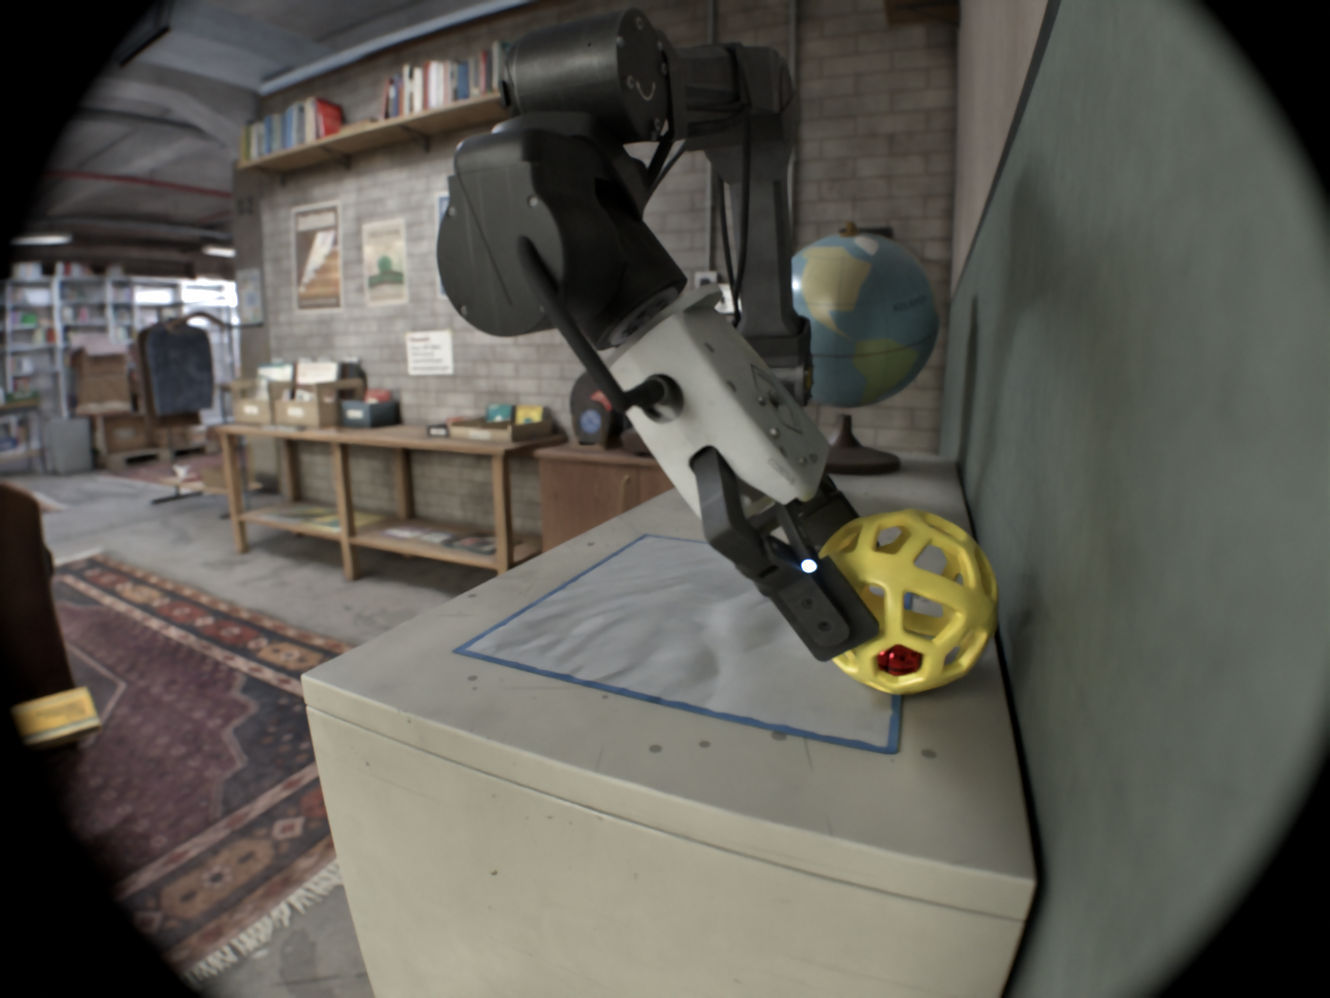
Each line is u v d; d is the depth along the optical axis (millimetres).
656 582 436
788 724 268
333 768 305
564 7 2445
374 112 2916
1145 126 148
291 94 3121
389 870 304
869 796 222
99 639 2140
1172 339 132
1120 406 170
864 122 2108
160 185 5597
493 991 292
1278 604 80
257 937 1014
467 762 262
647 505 664
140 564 3014
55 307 7231
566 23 247
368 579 2943
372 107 2916
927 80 2002
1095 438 195
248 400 3131
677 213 2428
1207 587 105
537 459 2893
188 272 9738
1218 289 107
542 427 2710
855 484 784
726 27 2220
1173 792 106
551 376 2783
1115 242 179
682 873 228
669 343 251
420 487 3210
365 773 294
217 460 6215
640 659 325
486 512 3068
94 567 2915
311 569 3056
